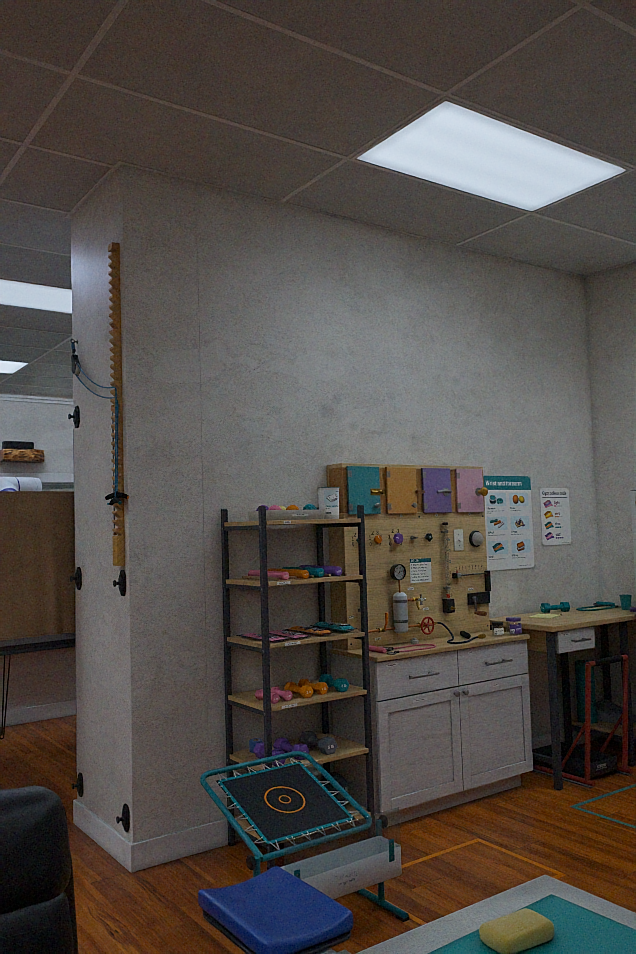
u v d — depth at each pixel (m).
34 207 3.992
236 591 3.725
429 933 1.321
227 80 2.918
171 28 2.612
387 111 3.167
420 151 3.499
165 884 3.222
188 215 3.713
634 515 4.582
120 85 2.931
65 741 5.482
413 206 4.114
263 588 3.375
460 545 4.381
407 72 2.901
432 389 4.533
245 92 3.001
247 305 3.864
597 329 5.323
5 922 1.303
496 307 4.886
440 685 3.911
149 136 3.311
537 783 4.314
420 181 3.808
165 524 3.544
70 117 3.147
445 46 2.753
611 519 5.221
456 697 3.967
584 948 1.263
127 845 3.373
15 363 7.544
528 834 3.621
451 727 3.940
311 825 2.915
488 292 4.854
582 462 5.266
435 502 4.282
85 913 3.004
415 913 2.921
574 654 5.088
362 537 3.697
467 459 4.656
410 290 4.486
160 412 3.566
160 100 3.032
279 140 3.374
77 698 3.952
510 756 4.165
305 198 3.972
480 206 4.143
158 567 3.511
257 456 3.840
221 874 3.296
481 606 4.450
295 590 3.913
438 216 4.258
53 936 1.332
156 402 3.558
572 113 3.233
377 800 3.680
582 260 5.060
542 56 2.832
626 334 5.147
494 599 4.707
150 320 3.568
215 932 2.829
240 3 2.498
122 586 3.457
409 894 3.070
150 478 3.517
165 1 2.481
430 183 3.821
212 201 3.792
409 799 3.751
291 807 2.996
